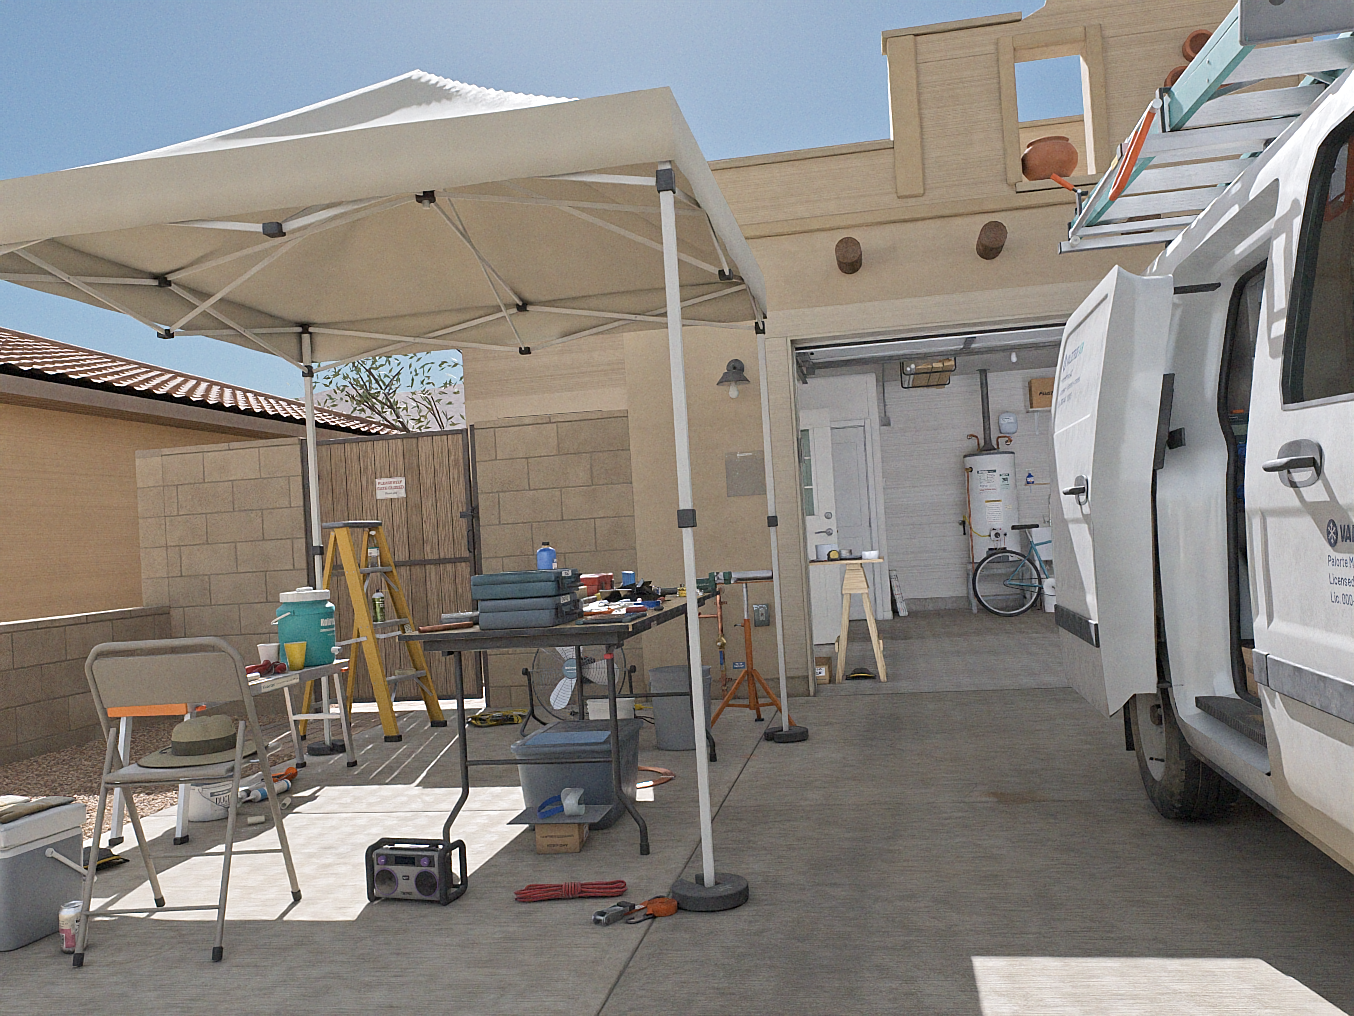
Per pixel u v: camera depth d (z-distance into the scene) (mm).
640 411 6947
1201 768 3348
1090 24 6448
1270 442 2296
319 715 5352
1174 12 6390
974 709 5904
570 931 2899
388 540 7298
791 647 6754
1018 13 6521
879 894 3038
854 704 6319
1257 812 3611
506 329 5710
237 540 7448
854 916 2879
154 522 7564
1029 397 12441
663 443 6918
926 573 12664
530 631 3440
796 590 6752
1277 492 2247
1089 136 6550
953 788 4190
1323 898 2799
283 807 4561
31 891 3074
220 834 4184
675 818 4000
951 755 4782
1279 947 2509
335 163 3269
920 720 5676
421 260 5346
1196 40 6301
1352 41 2732
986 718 5616
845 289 6721
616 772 3578
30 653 6299
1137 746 3848
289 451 7385
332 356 5891
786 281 6787
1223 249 3153
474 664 7181
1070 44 6512
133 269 4590
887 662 8156
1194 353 3421
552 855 3621
